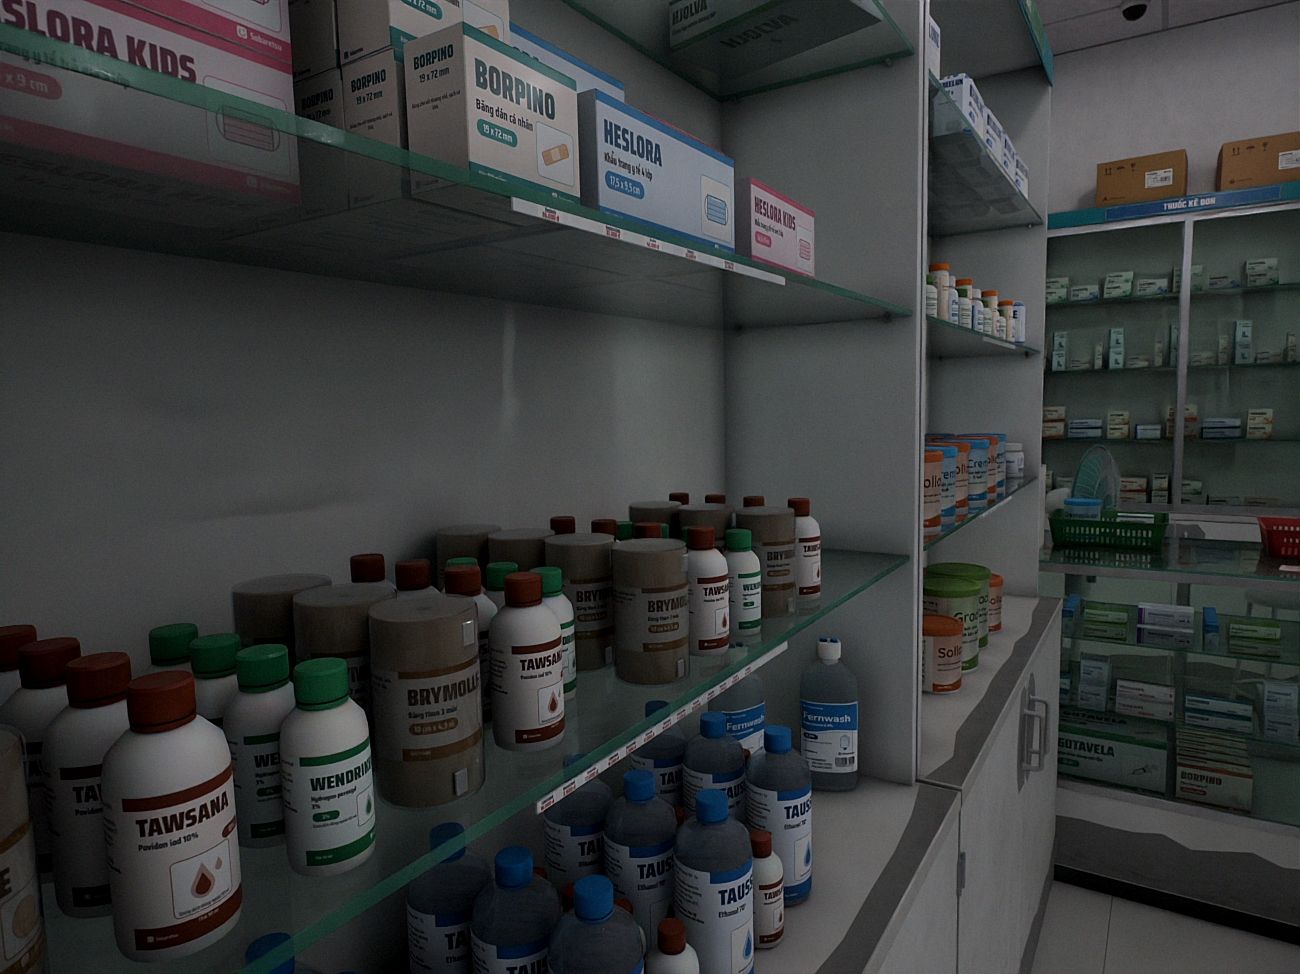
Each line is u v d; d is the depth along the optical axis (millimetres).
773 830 833
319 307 623
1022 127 2018
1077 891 2246
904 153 1020
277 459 598
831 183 1074
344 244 509
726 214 644
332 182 463
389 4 425
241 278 570
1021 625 1854
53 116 344
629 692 1007
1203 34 3580
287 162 434
